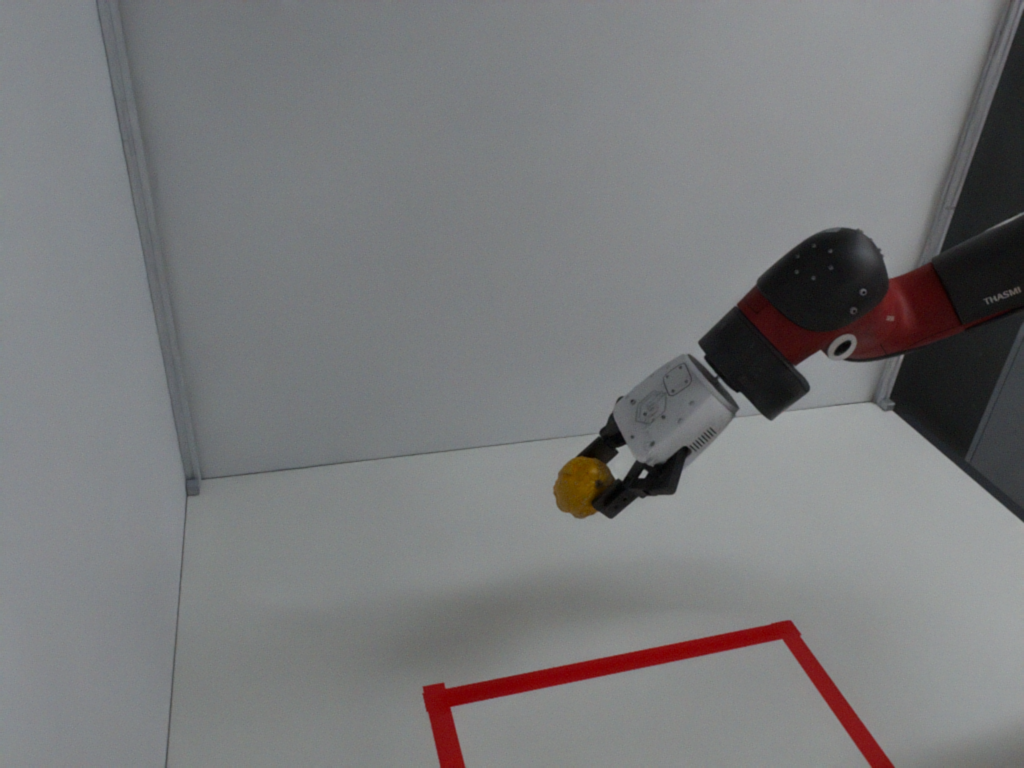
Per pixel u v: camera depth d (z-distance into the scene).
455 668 1.038
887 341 0.839
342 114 1.091
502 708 0.992
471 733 0.961
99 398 0.767
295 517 1.260
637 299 1.369
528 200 1.225
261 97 1.053
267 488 1.314
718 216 1.328
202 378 1.234
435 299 1.269
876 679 1.060
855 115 1.298
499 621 1.108
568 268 1.304
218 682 1.000
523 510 1.304
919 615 1.159
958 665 1.087
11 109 0.583
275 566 1.170
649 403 0.837
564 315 1.347
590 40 1.127
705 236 1.341
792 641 1.106
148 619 0.892
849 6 1.201
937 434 1.994
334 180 1.133
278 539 1.217
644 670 1.052
